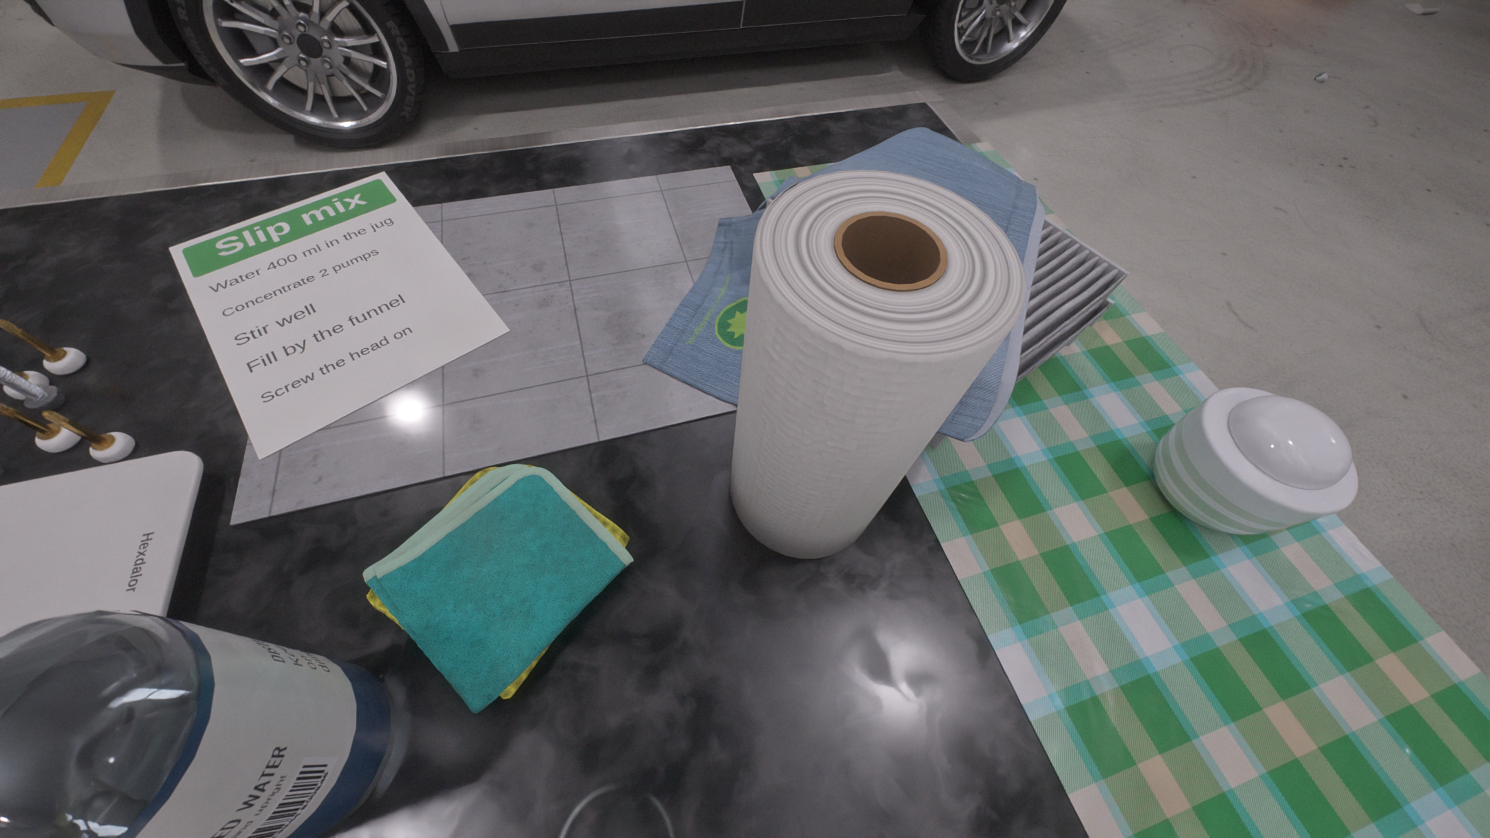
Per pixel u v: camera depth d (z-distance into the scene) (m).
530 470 0.386
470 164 0.605
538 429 0.422
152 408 0.417
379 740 0.291
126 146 1.894
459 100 2.166
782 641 0.349
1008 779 0.315
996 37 2.396
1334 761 0.328
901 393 0.203
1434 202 2.142
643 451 0.419
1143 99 2.474
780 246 0.213
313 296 0.483
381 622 0.343
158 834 0.180
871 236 0.234
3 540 0.340
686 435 0.429
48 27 2.303
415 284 0.497
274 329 0.460
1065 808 0.309
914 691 0.338
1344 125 2.443
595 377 0.452
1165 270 1.830
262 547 0.364
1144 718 0.335
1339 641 0.367
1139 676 0.348
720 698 0.330
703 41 2.025
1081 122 2.333
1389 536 1.330
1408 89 2.676
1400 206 2.114
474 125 2.077
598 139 0.646
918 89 2.413
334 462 0.398
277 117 1.785
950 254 0.216
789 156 0.646
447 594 0.336
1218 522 0.376
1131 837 0.302
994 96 2.416
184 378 0.433
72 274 0.486
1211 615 0.372
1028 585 0.377
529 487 0.378
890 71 2.491
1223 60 2.743
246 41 1.686
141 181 0.559
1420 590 1.258
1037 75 2.547
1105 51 2.726
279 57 1.696
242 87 1.699
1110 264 0.439
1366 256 1.931
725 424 0.437
